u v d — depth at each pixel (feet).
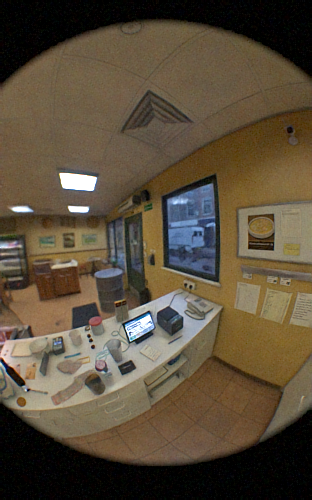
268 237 2.385
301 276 1.702
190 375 2.790
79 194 7.492
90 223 15.556
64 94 1.076
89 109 1.761
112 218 13.623
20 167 2.816
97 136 2.806
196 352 2.762
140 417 1.444
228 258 3.346
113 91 1.423
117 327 2.750
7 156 1.871
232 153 2.824
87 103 1.565
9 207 5.830
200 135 3.023
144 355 1.923
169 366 2.486
